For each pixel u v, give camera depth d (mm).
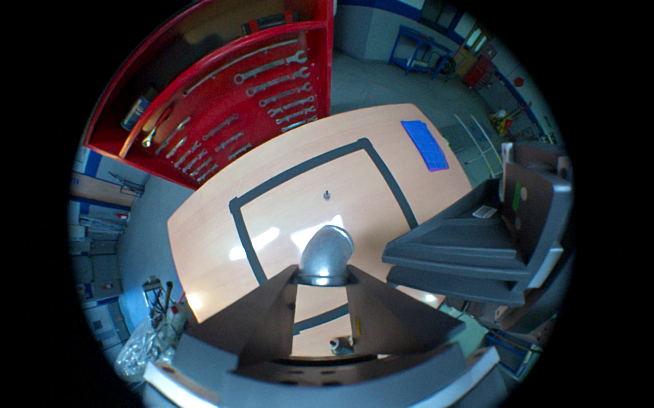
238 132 456
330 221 302
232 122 395
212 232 306
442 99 1231
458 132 1048
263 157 326
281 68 278
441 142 327
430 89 1261
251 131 490
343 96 1182
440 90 1278
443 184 308
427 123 338
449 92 1291
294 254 296
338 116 339
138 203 1143
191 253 300
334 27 894
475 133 1047
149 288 542
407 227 297
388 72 1297
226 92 268
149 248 1025
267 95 365
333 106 1157
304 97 443
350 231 299
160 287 689
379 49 1011
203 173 521
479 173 1047
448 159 319
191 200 320
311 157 322
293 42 183
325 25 122
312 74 343
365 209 304
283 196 311
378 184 310
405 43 796
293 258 295
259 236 302
